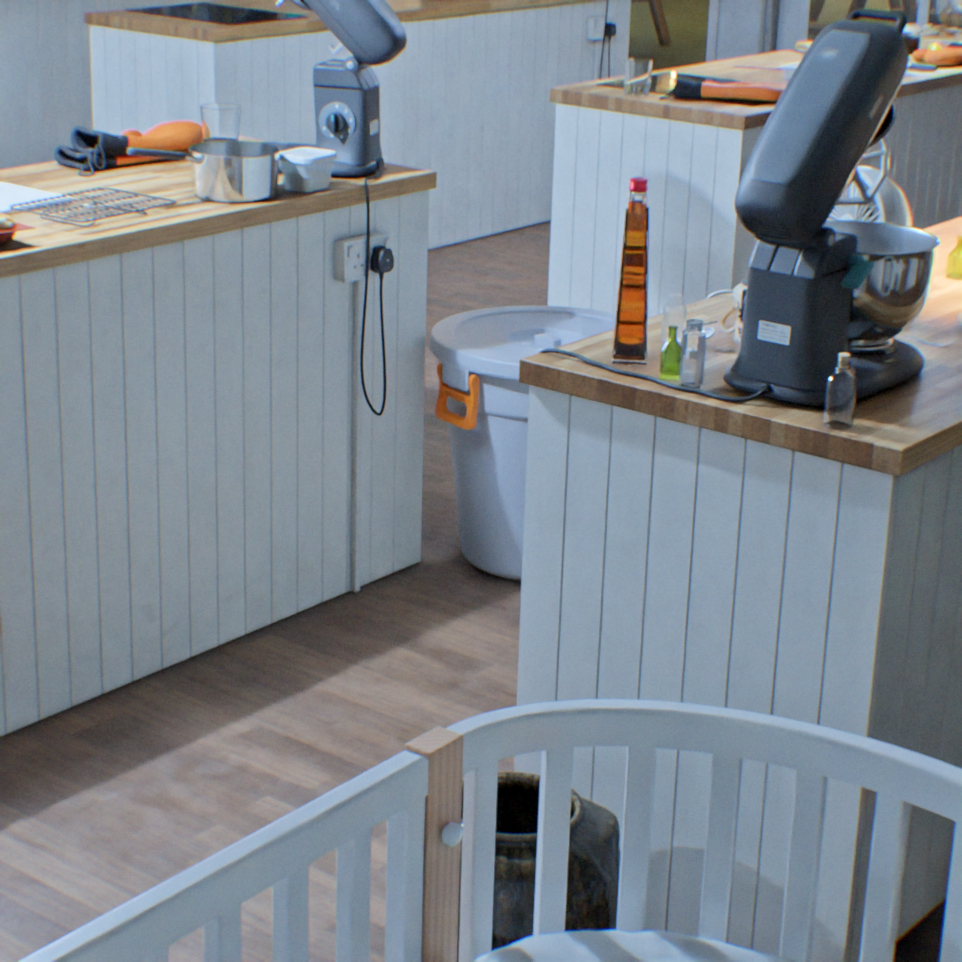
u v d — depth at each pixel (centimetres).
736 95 555.4
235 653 425.6
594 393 299.3
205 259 399.5
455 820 194.7
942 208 646.2
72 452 383.4
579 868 284.1
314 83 434.8
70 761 377.4
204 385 407.3
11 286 362.9
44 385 374.2
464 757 193.9
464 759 194.0
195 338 402.3
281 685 411.5
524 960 198.1
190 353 402.1
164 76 693.8
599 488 304.5
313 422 436.1
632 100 556.9
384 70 745.6
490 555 467.6
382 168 448.9
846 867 293.2
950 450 286.2
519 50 806.2
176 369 400.1
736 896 307.0
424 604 453.8
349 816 180.9
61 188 416.9
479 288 733.6
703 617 298.3
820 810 198.4
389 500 463.1
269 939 322.3
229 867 169.1
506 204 822.3
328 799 180.4
